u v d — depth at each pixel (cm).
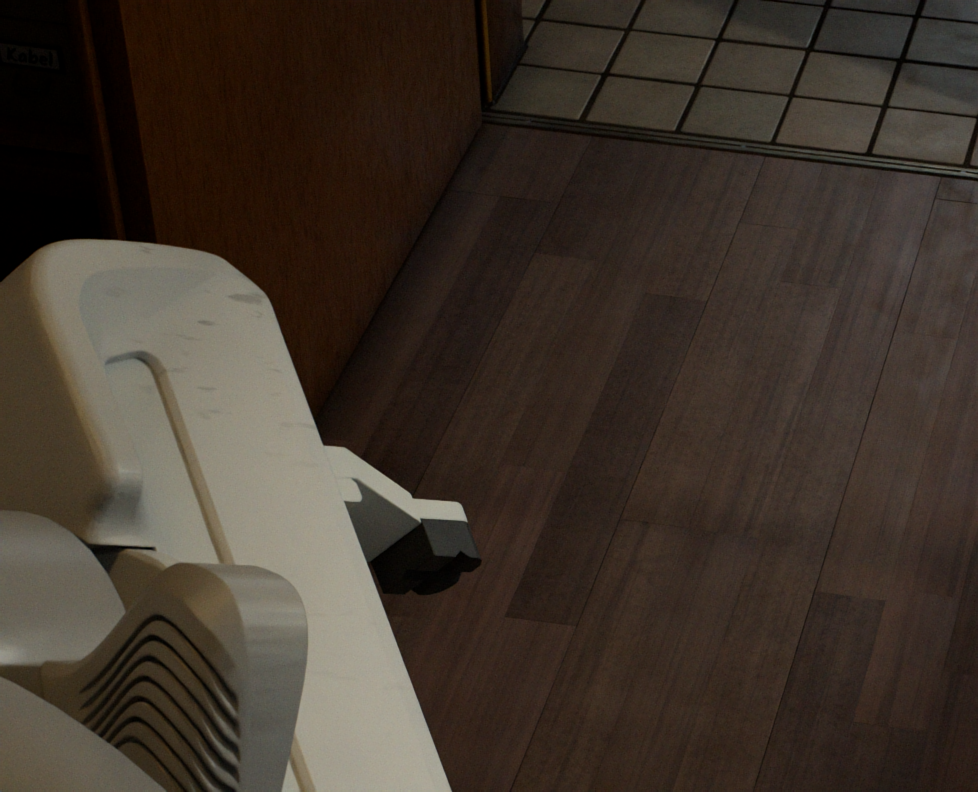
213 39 228.3
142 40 214.2
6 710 32.4
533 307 283.4
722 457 265.2
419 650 242.8
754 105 315.3
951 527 258.1
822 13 332.3
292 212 252.5
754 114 313.8
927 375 276.3
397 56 276.4
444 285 285.9
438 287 285.6
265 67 240.9
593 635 245.0
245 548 56.1
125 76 213.1
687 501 259.9
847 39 327.4
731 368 276.3
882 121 313.4
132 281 56.8
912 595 250.4
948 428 269.7
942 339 281.1
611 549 254.2
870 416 270.8
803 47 325.7
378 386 272.3
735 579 251.4
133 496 53.3
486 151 306.0
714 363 276.8
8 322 54.4
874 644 245.2
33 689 47.8
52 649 48.3
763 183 302.7
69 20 209.3
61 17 282.7
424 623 245.6
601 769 232.1
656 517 257.9
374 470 61.6
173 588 46.2
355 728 55.9
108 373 56.0
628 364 276.3
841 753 234.4
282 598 46.7
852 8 333.2
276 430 58.5
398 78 277.6
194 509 55.9
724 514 258.5
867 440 267.9
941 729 237.0
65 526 53.2
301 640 46.9
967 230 296.7
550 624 246.0
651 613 247.5
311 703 55.3
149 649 46.4
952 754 234.7
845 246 293.6
